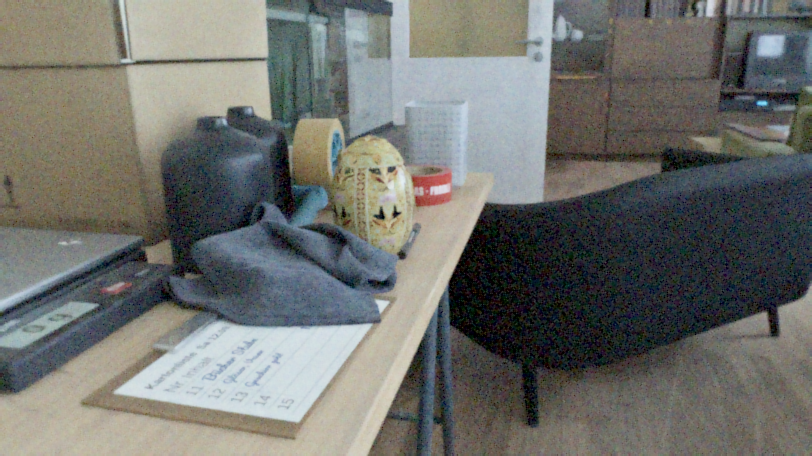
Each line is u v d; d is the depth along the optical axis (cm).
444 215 92.6
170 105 81.1
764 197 165.1
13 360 44.1
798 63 496.5
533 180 340.6
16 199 81.8
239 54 97.2
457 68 331.7
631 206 140.8
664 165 251.2
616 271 145.3
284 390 44.2
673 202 147.1
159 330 55.0
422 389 100.5
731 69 516.2
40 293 55.1
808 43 491.0
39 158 79.1
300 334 53.1
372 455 154.6
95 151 76.8
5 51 75.1
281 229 64.0
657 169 519.2
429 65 334.2
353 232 68.7
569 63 581.4
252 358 49.0
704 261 161.2
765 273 177.9
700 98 520.5
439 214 93.2
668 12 529.1
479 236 150.7
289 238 63.5
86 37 71.9
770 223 170.7
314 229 67.7
